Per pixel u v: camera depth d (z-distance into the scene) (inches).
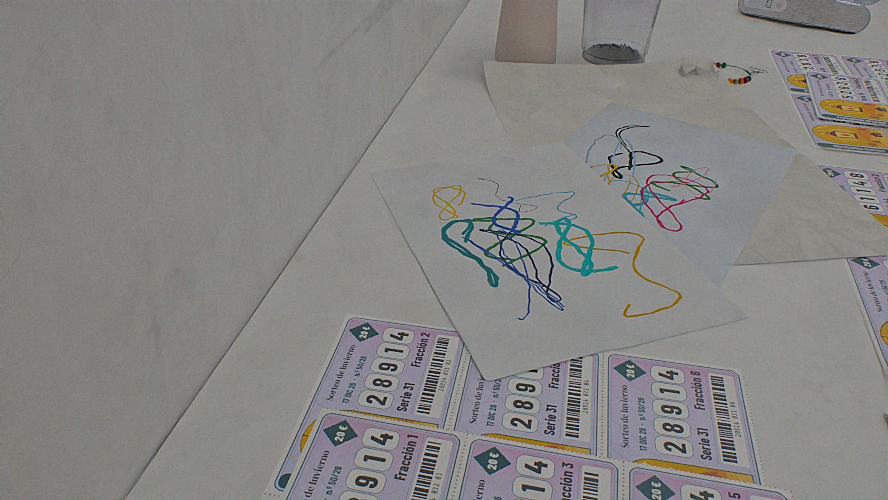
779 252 16.60
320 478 11.23
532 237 16.90
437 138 21.21
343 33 17.52
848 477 11.47
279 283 15.37
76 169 8.94
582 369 13.35
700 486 11.19
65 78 8.53
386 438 11.88
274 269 15.44
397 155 20.29
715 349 13.89
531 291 15.25
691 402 12.72
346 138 18.85
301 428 12.10
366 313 14.60
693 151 20.69
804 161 20.26
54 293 8.87
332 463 11.46
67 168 8.78
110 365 10.21
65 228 8.90
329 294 15.09
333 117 17.67
